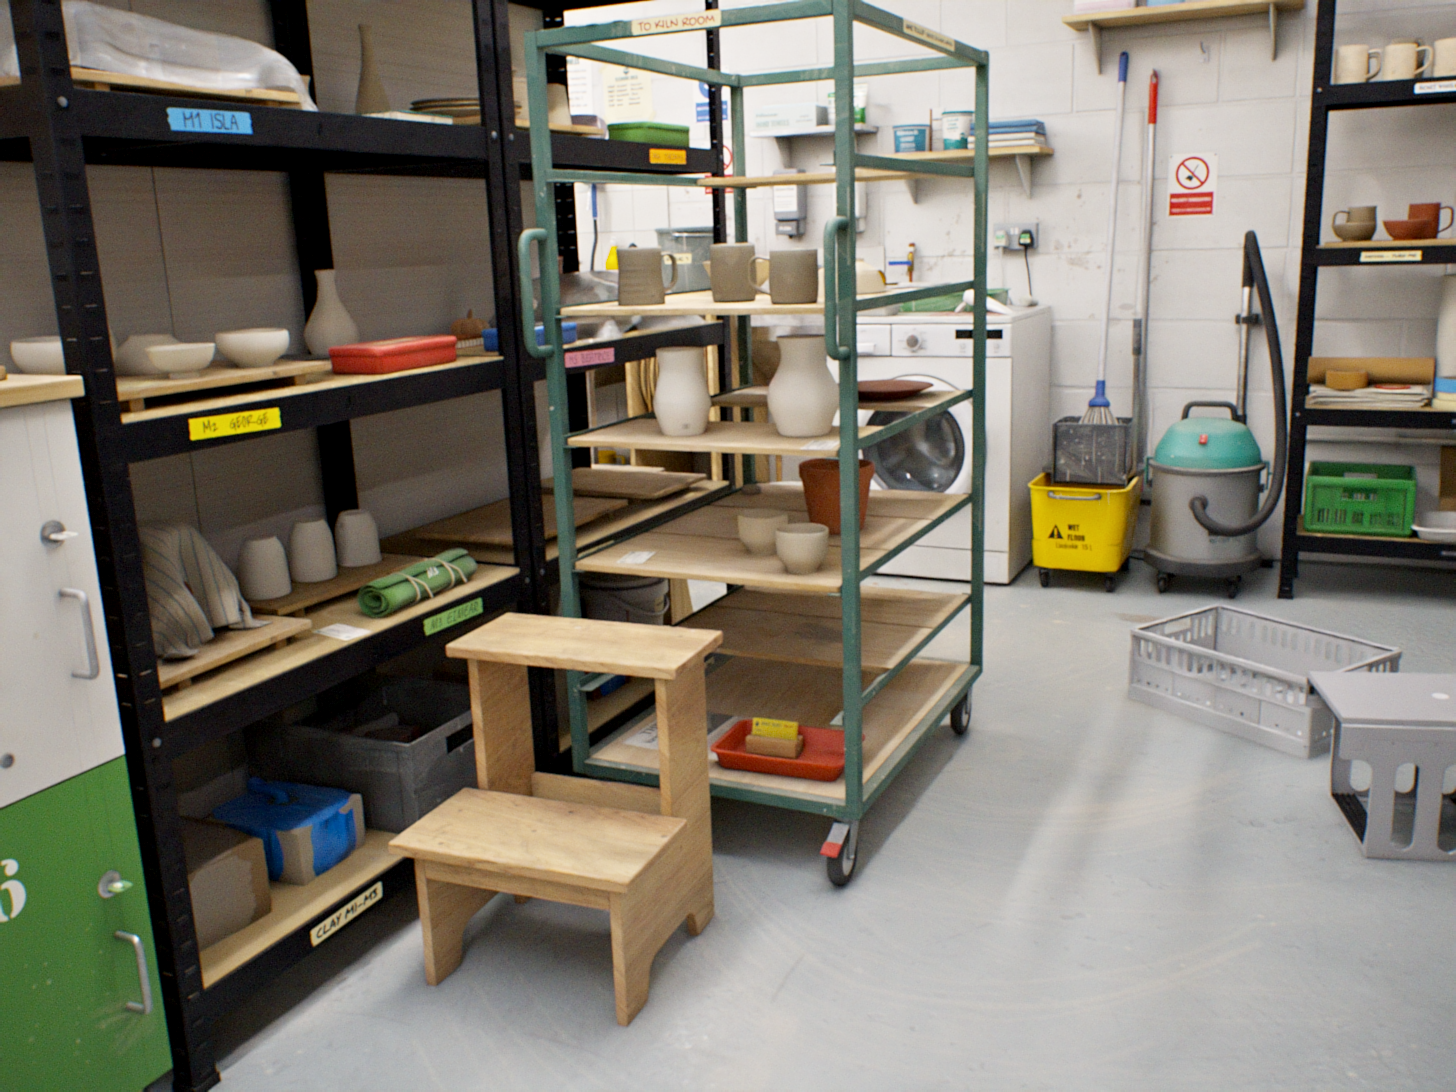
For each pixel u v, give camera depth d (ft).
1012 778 8.813
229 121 5.566
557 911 7.278
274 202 7.823
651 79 15.984
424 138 6.719
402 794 7.177
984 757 9.177
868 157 6.955
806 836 8.074
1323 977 6.389
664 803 6.541
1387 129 12.734
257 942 6.182
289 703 6.132
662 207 16.274
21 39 4.779
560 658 6.494
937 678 9.343
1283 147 13.161
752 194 15.752
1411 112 12.616
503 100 7.294
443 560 7.407
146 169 6.992
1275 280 13.470
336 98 8.228
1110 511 12.736
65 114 4.867
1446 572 13.385
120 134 5.092
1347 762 8.312
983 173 8.771
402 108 8.790
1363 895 7.142
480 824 6.526
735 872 7.651
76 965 5.147
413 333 9.054
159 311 7.131
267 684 5.997
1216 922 6.922
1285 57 12.974
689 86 15.786
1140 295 14.085
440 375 6.971
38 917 4.979
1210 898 7.168
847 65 6.385
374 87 8.111
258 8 7.609
